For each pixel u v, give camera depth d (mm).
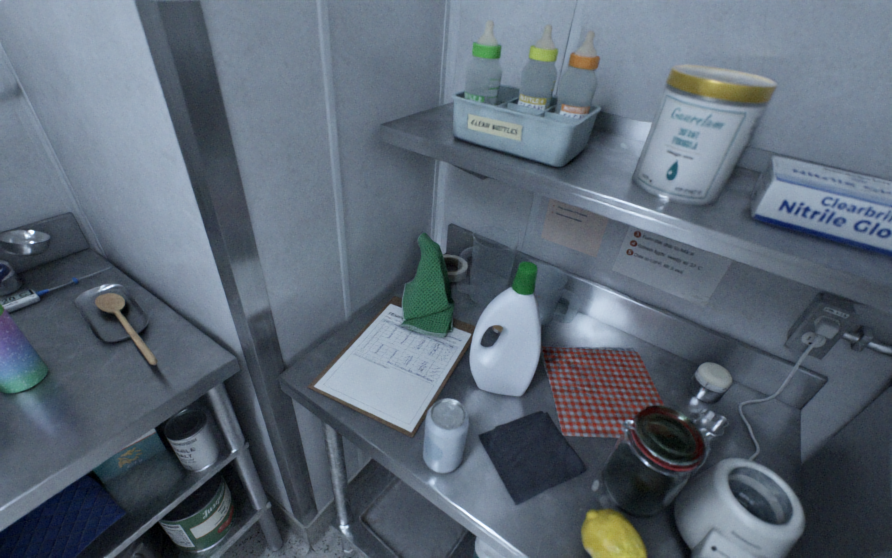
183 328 887
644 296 957
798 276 506
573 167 668
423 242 982
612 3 735
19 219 958
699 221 552
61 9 612
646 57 744
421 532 1227
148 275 982
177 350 839
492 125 675
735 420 822
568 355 922
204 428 916
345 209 872
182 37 509
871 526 623
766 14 634
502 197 1046
